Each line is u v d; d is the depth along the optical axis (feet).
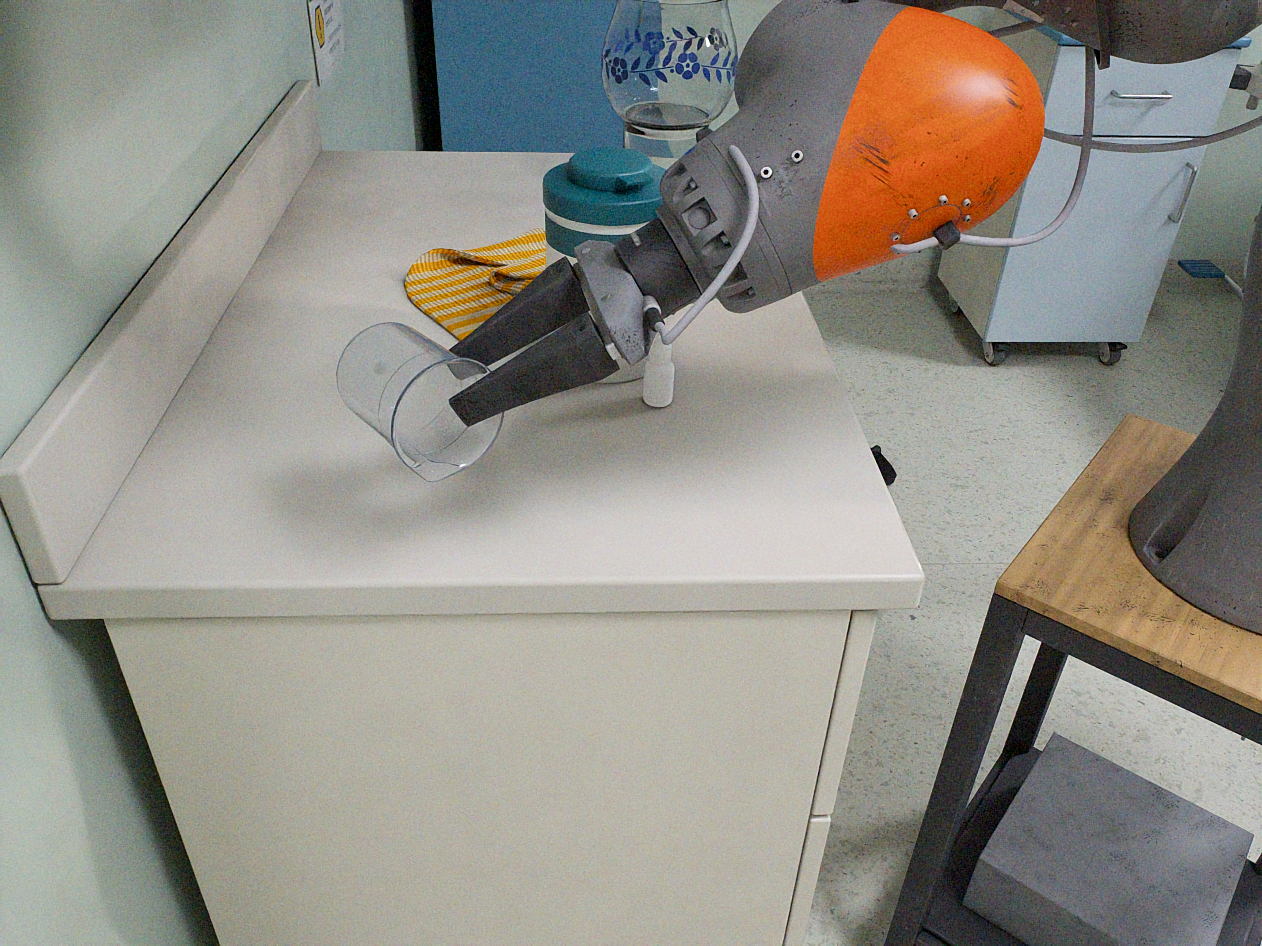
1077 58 7.572
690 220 1.857
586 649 2.368
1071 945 4.018
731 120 1.906
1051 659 4.663
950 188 1.789
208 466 2.538
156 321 2.665
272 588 2.201
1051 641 3.186
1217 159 9.795
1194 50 1.759
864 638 2.396
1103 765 4.521
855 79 1.757
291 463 2.557
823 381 2.952
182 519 2.364
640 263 1.926
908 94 1.734
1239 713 2.894
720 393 2.884
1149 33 1.738
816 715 2.531
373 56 6.076
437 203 4.011
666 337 1.808
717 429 2.731
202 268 3.003
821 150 1.775
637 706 2.485
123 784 2.620
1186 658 2.950
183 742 2.488
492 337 2.110
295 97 4.110
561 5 7.192
